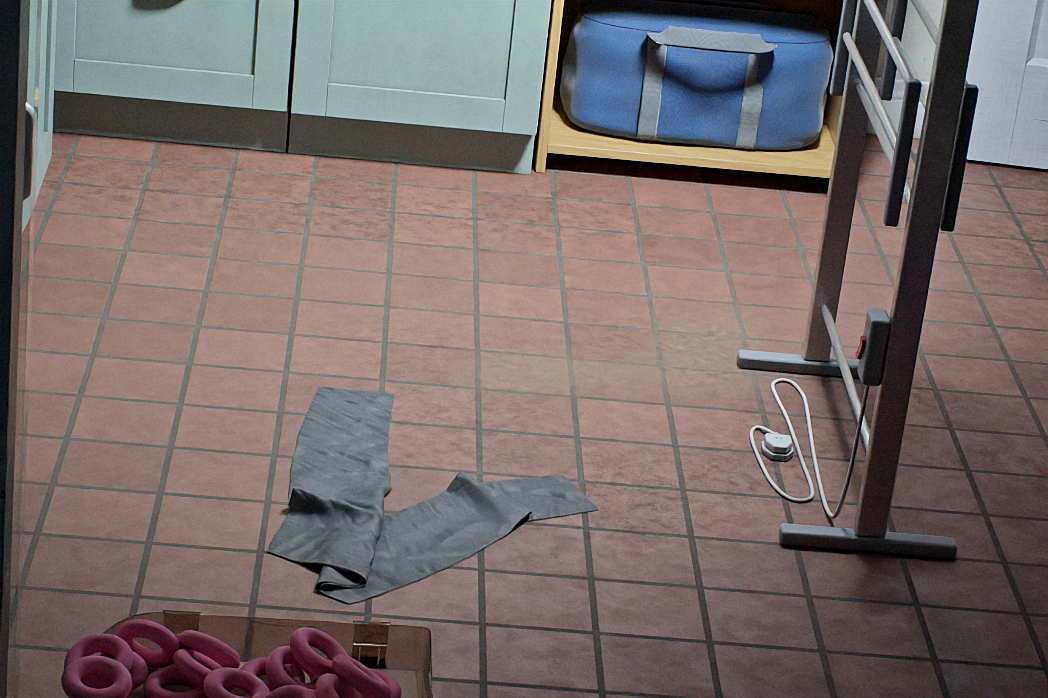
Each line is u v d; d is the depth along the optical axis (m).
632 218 5.055
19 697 3.284
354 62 5.064
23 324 4.314
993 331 4.717
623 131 5.266
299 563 3.671
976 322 4.748
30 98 4.336
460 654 3.489
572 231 4.959
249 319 4.427
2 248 1.162
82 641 2.941
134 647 2.993
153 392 4.128
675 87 5.219
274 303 4.500
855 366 4.450
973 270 4.987
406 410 4.163
